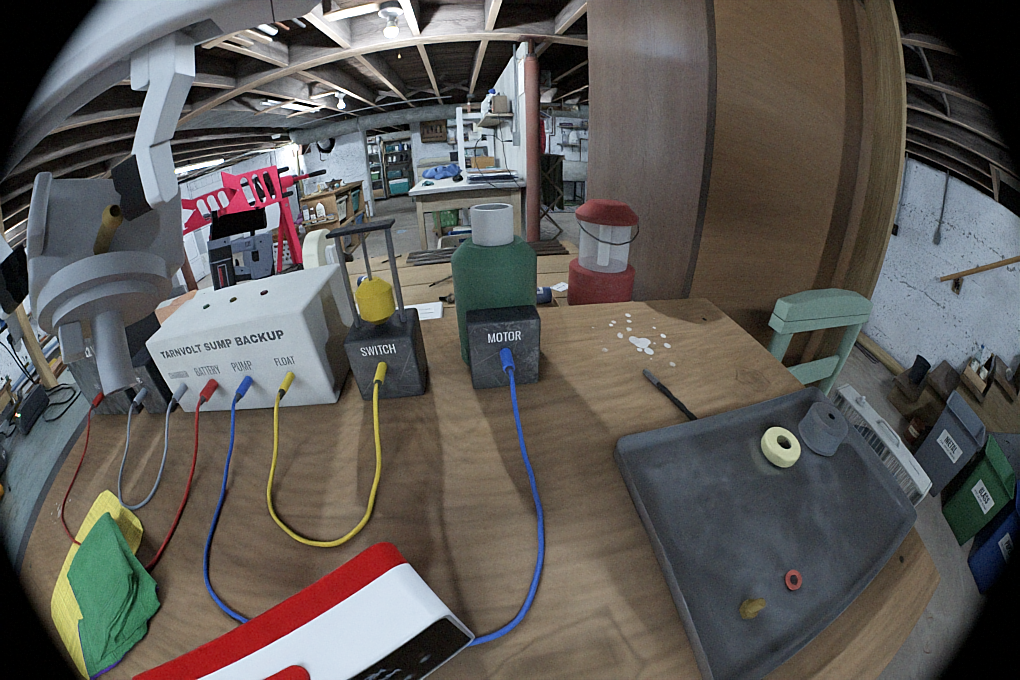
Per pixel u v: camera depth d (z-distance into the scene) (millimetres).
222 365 273
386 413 315
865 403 669
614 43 548
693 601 154
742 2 236
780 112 362
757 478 225
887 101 230
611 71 609
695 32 310
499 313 310
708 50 308
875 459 192
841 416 226
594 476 251
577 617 160
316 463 259
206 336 250
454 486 247
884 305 1682
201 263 3801
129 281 53
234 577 156
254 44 770
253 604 143
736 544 181
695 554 183
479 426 301
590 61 693
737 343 402
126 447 212
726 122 382
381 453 273
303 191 5071
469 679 127
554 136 5476
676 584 156
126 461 213
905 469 431
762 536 181
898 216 1294
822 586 128
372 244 4034
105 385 50
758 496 210
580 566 190
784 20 238
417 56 2018
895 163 294
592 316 466
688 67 367
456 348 407
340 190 3297
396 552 114
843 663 69
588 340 415
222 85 973
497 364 326
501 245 309
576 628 154
